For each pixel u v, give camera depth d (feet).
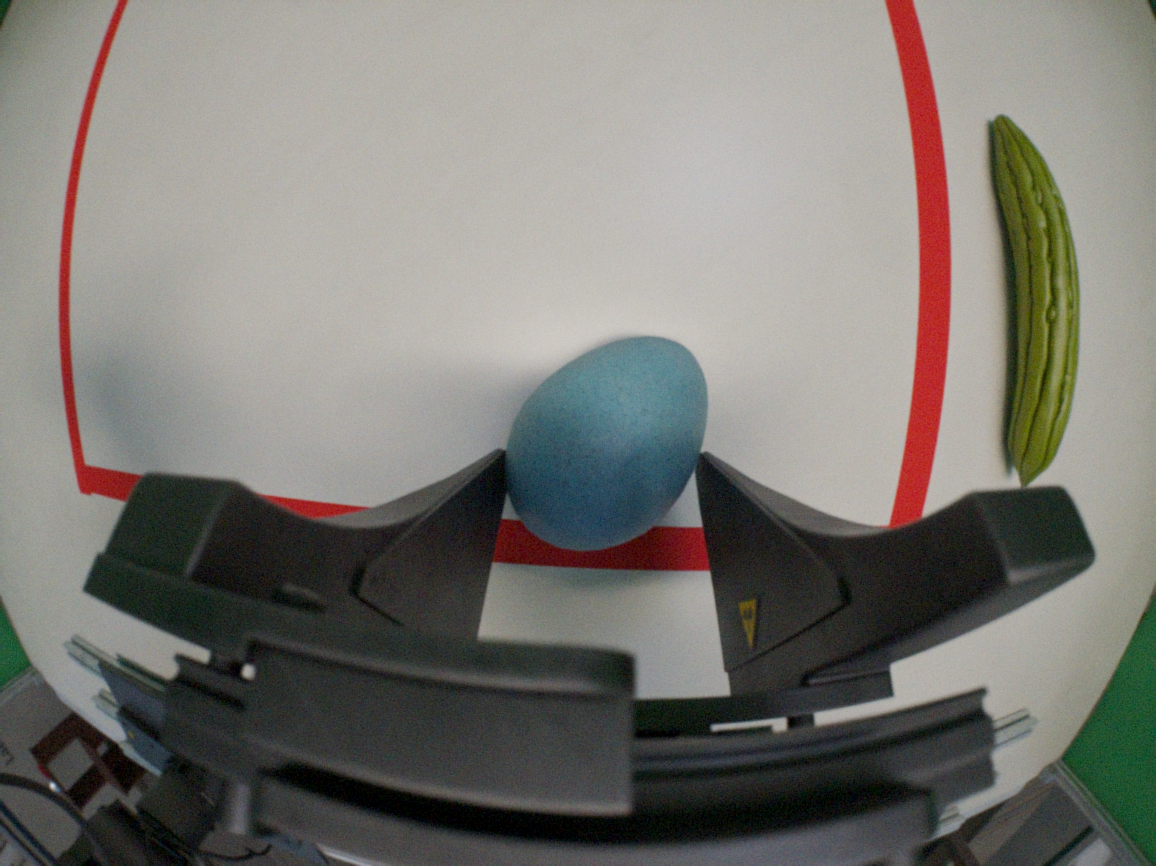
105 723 0.896
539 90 0.479
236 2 0.417
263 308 0.550
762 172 0.494
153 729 0.705
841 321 0.532
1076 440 0.549
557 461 0.392
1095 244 0.459
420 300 0.545
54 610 0.768
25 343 0.568
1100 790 0.553
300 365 0.567
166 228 0.519
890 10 0.405
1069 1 0.300
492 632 0.650
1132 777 0.448
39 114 0.423
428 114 0.487
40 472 0.646
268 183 0.507
